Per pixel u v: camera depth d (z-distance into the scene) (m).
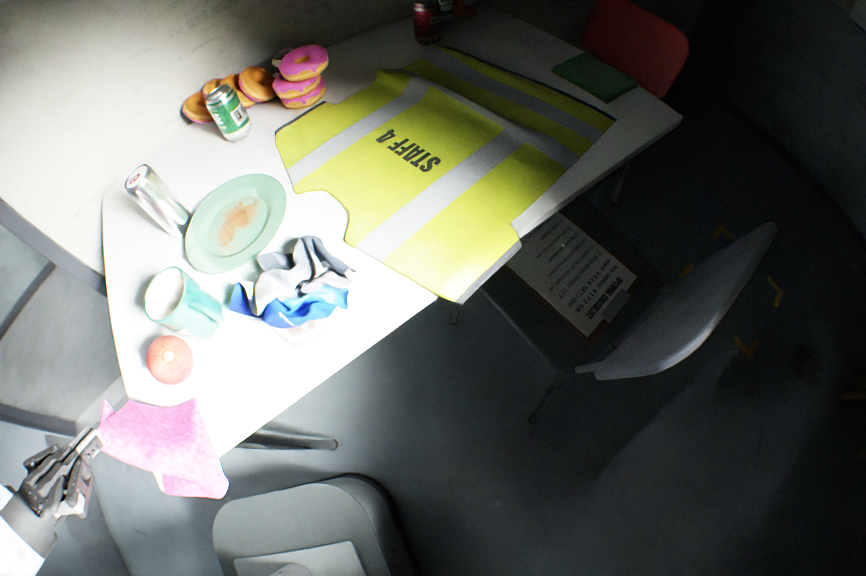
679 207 1.433
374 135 0.588
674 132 1.664
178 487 0.348
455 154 0.563
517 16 1.049
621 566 0.857
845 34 0.783
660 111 0.638
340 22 0.726
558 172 0.545
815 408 1.012
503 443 1.050
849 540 0.704
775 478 0.917
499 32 0.768
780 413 1.024
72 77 0.353
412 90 0.628
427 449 1.045
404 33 0.770
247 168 0.571
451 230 0.499
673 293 0.617
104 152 0.529
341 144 0.581
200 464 0.337
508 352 1.172
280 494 0.718
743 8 1.081
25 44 0.213
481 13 0.826
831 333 1.151
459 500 0.977
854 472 0.848
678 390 1.097
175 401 0.397
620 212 1.412
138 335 0.436
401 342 1.189
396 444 1.051
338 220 0.513
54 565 0.438
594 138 0.586
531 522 0.942
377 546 0.675
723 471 0.960
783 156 1.645
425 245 0.490
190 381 0.410
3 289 1.054
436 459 1.032
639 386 1.111
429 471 1.016
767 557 0.782
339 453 1.035
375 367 1.154
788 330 1.170
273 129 0.615
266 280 0.420
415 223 0.505
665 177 1.509
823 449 0.929
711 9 0.918
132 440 0.283
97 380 1.094
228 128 0.565
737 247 0.502
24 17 0.173
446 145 0.572
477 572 0.877
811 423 0.987
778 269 1.300
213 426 0.386
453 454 1.038
